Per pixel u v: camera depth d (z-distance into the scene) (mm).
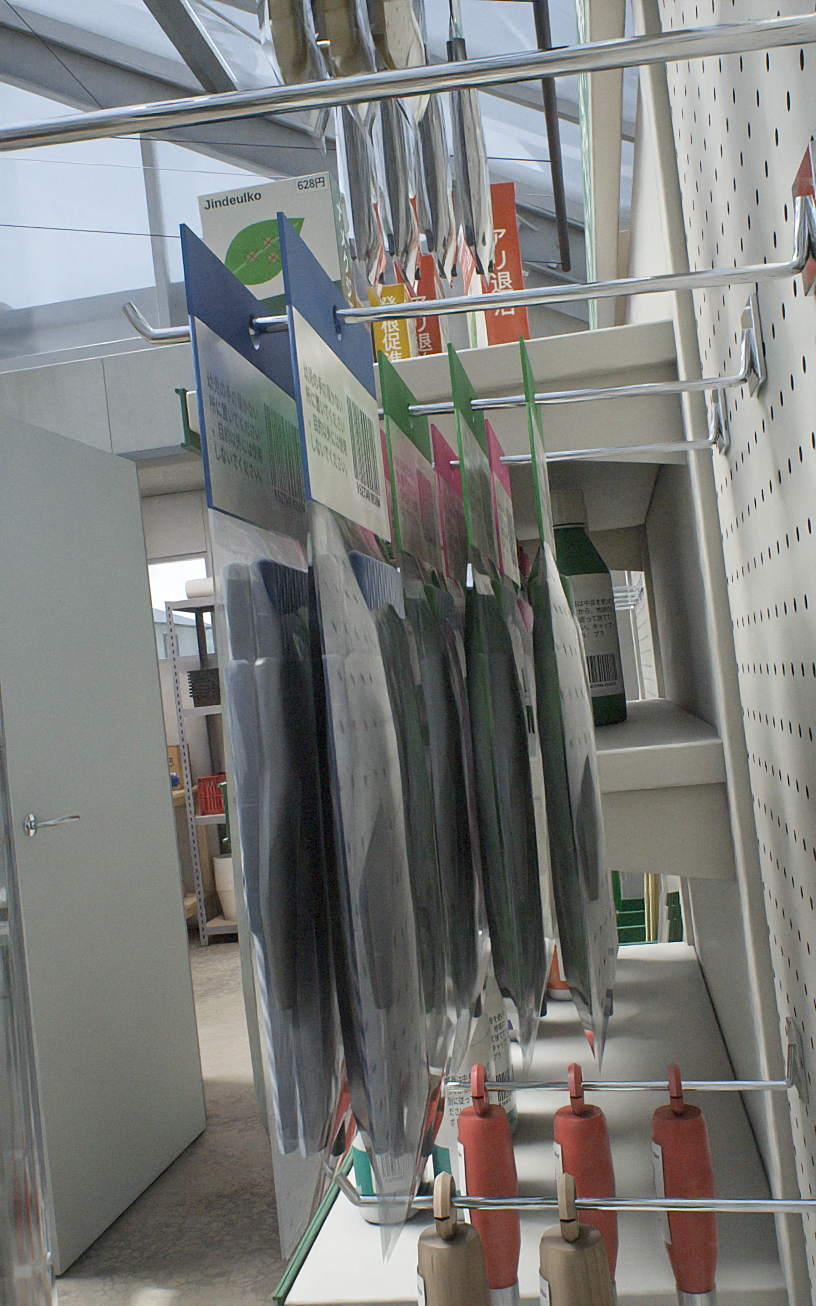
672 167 691
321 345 335
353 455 365
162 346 3528
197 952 5989
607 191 1098
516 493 1192
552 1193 873
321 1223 864
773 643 525
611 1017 1290
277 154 3385
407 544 453
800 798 499
